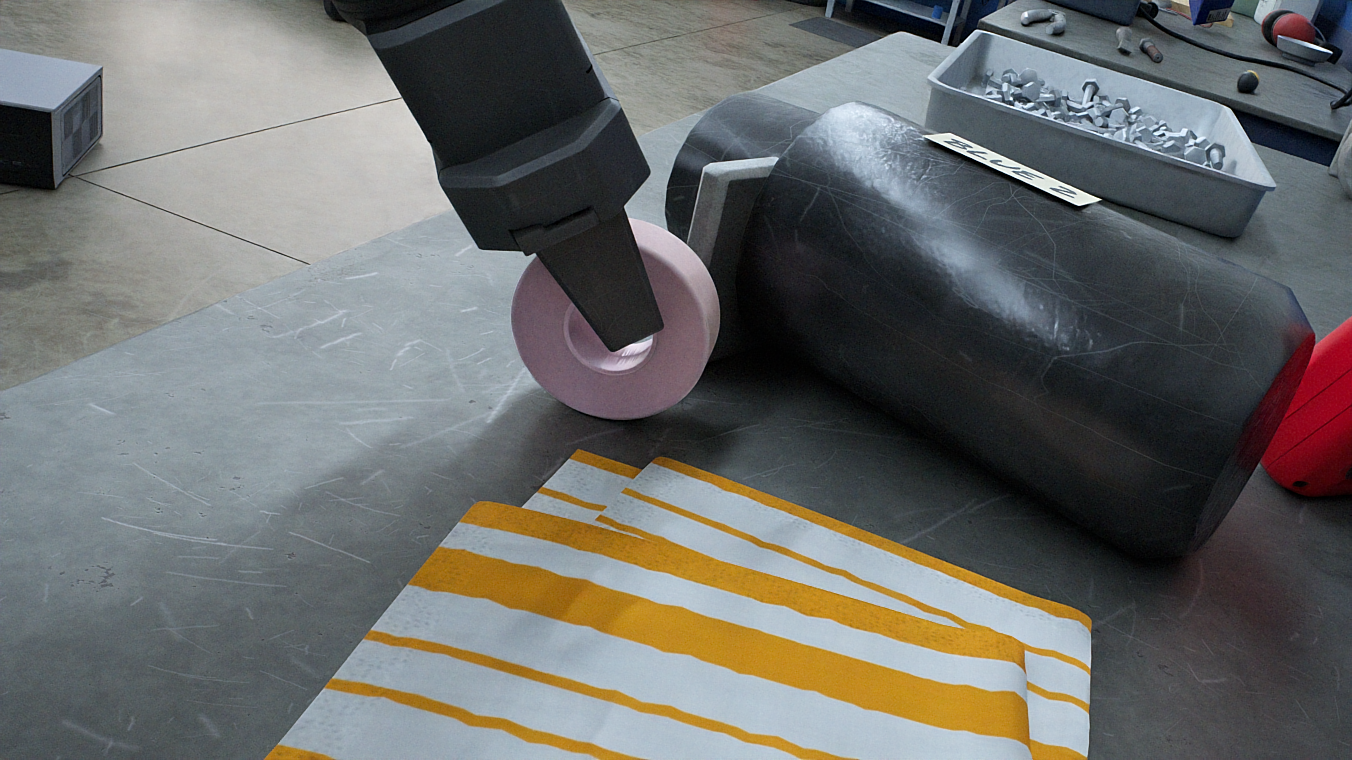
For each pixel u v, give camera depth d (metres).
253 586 0.294
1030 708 0.329
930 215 0.417
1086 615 0.379
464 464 0.365
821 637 0.329
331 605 0.295
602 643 0.303
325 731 0.255
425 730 0.262
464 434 0.380
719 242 0.437
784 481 0.408
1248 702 0.365
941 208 0.418
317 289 0.442
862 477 0.425
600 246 0.361
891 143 0.441
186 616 0.278
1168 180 0.907
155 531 0.301
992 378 0.400
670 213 0.488
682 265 0.392
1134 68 1.587
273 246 2.338
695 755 0.277
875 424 0.467
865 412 0.474
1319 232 1.039
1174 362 0.373
